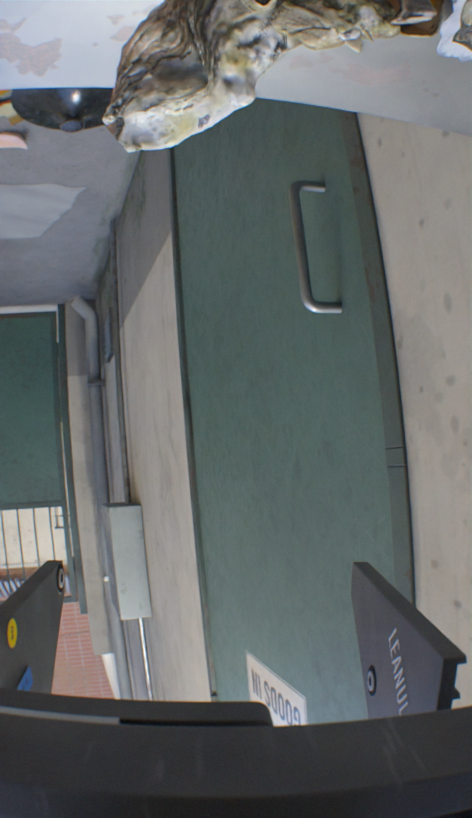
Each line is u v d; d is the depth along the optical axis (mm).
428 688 101
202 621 1444
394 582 601
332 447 751
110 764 66
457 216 473
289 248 838
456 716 77
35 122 1545
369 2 190
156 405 1861
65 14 226
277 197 865
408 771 63
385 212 582
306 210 774
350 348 691
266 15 200
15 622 116
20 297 3575
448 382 509
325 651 791
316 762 68
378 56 281
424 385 545
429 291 526
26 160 1928
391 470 602
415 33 196
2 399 3685
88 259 3069
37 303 3757
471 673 477
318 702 816
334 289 718
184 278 1451
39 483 3707
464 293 477
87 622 8905
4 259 2882
